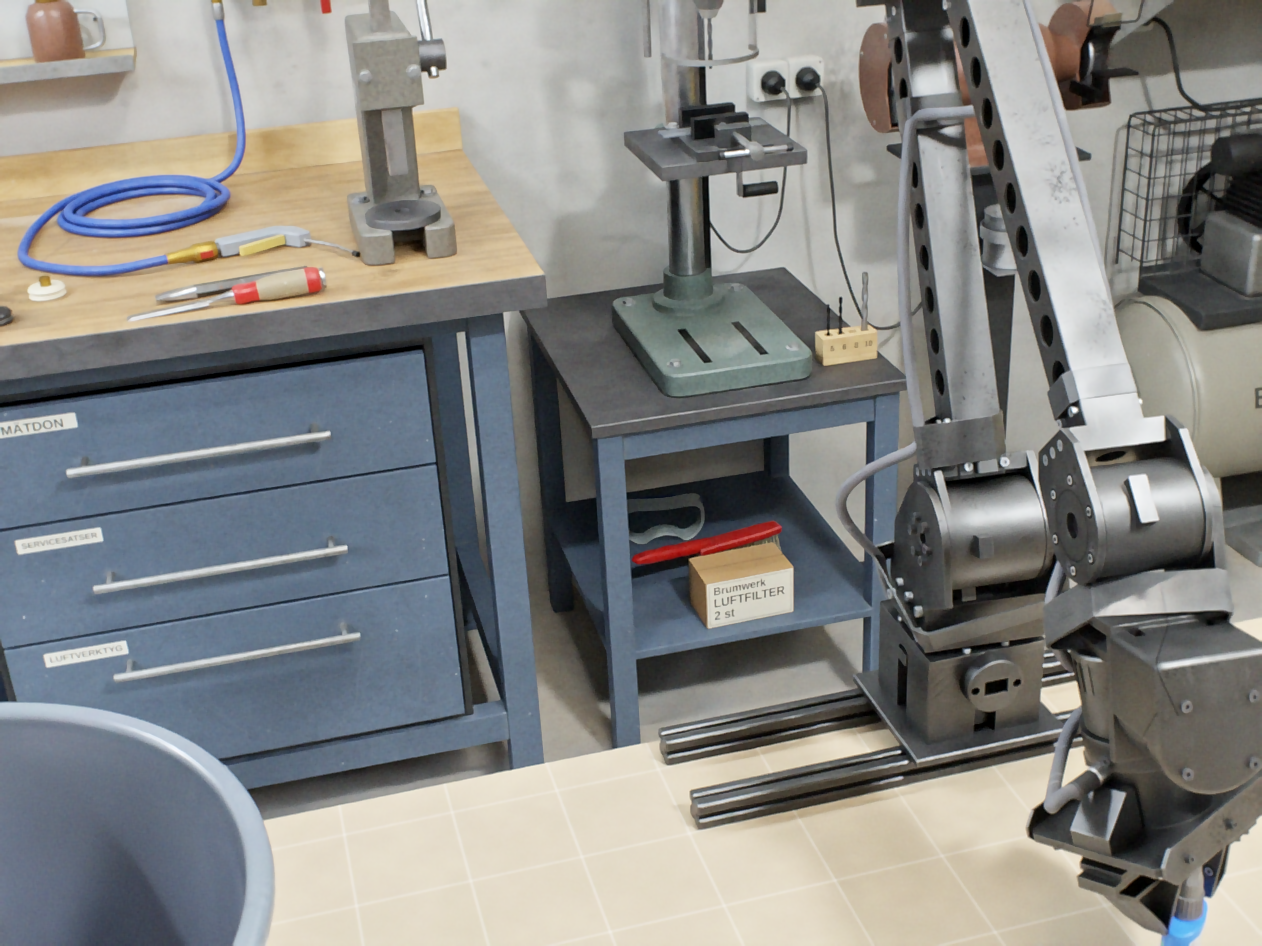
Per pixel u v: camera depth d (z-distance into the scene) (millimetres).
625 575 2447
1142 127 3023
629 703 2549
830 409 2420
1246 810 821
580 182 2791
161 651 2237
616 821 1054
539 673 2860
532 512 3042
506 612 2357
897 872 995
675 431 2369
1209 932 933
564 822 1056
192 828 684
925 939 940
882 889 981
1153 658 742
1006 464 1001
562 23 2668
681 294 2596
